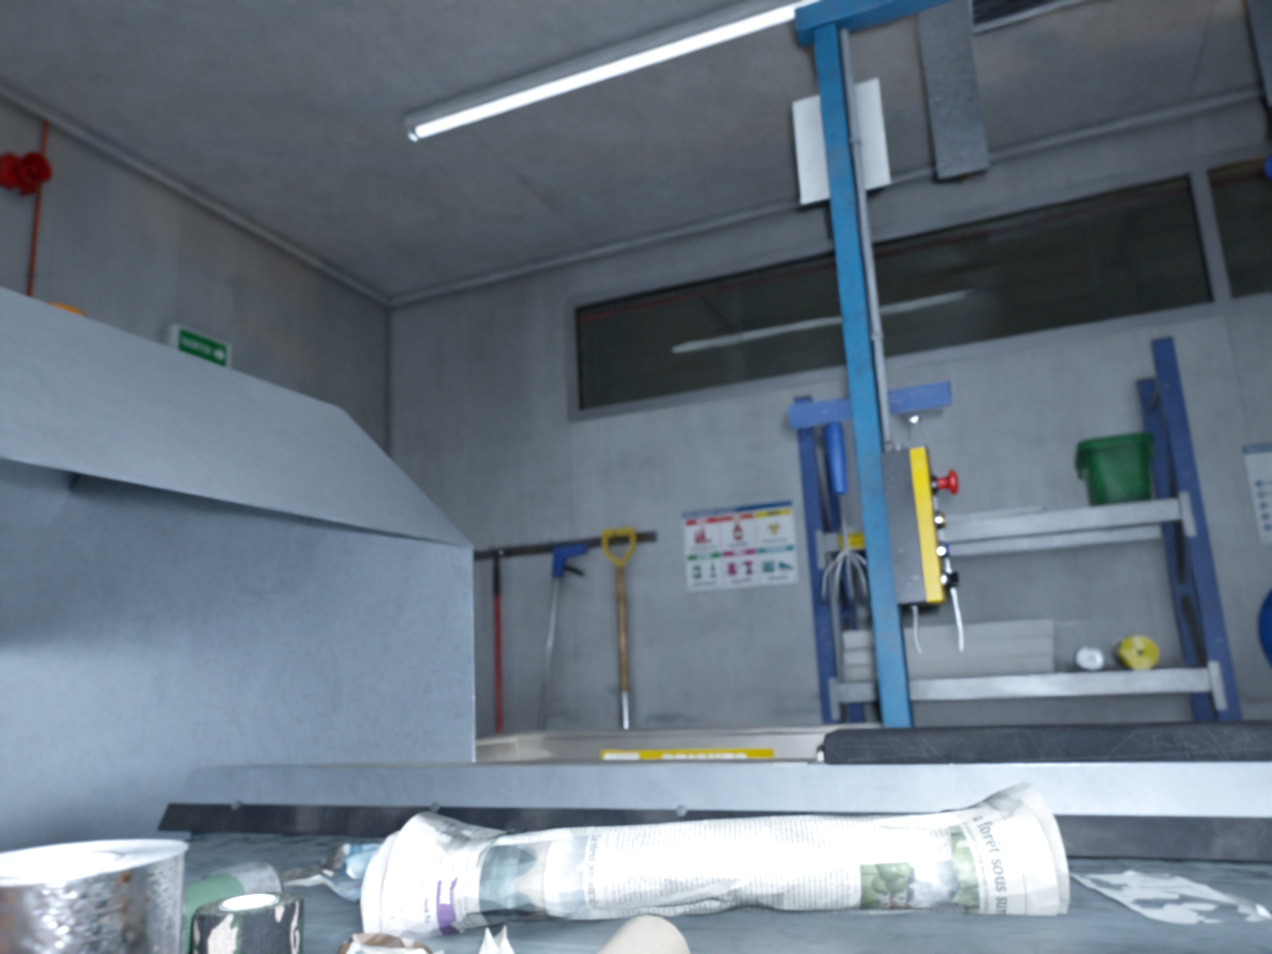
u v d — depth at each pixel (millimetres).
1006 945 552
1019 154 3180
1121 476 2555
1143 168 3024
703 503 3431
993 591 2979
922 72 2759
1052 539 2910
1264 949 523
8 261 2589
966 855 618
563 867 651
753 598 3291
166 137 2901
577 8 2427
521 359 3869
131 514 1445
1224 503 2766
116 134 2873
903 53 2669
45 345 837
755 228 3544
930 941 567
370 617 1227
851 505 3210
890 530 1384
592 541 3580
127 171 2994
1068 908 626
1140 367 2923
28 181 2610
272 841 1067
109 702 1392
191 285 3177
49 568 1499
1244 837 738
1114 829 776
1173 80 2857
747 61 2671
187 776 1232
